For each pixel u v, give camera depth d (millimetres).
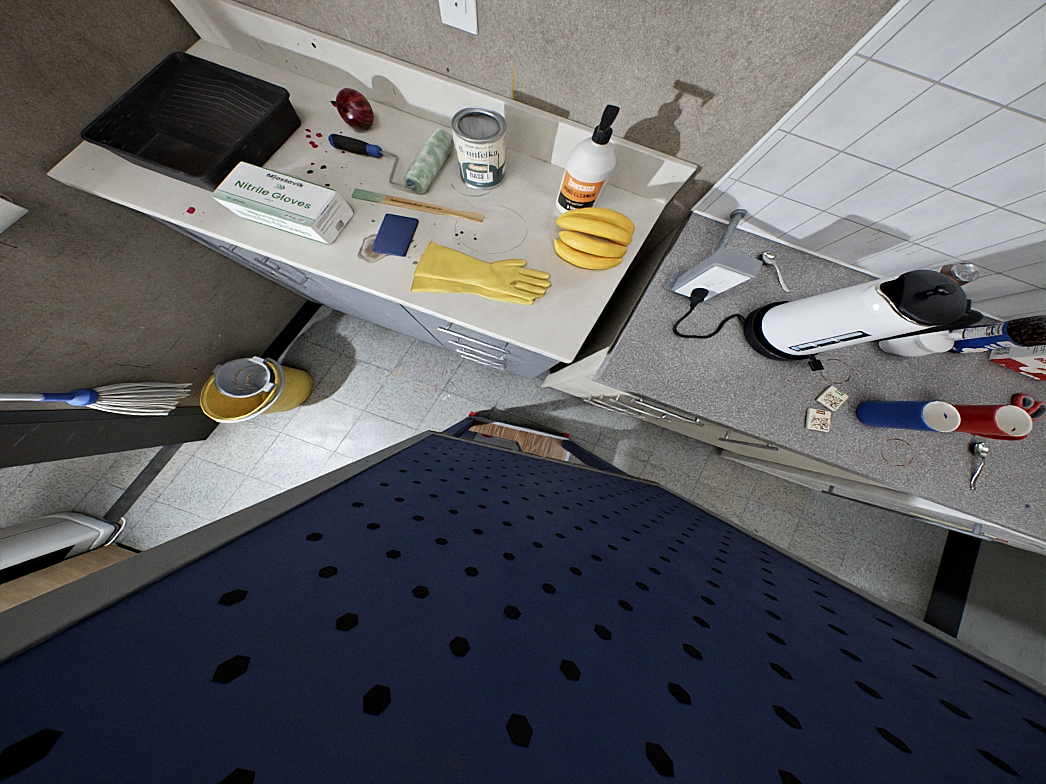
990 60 328
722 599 198
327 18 534
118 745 67
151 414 979
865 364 615
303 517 179
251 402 1319
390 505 223
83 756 65
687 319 609
